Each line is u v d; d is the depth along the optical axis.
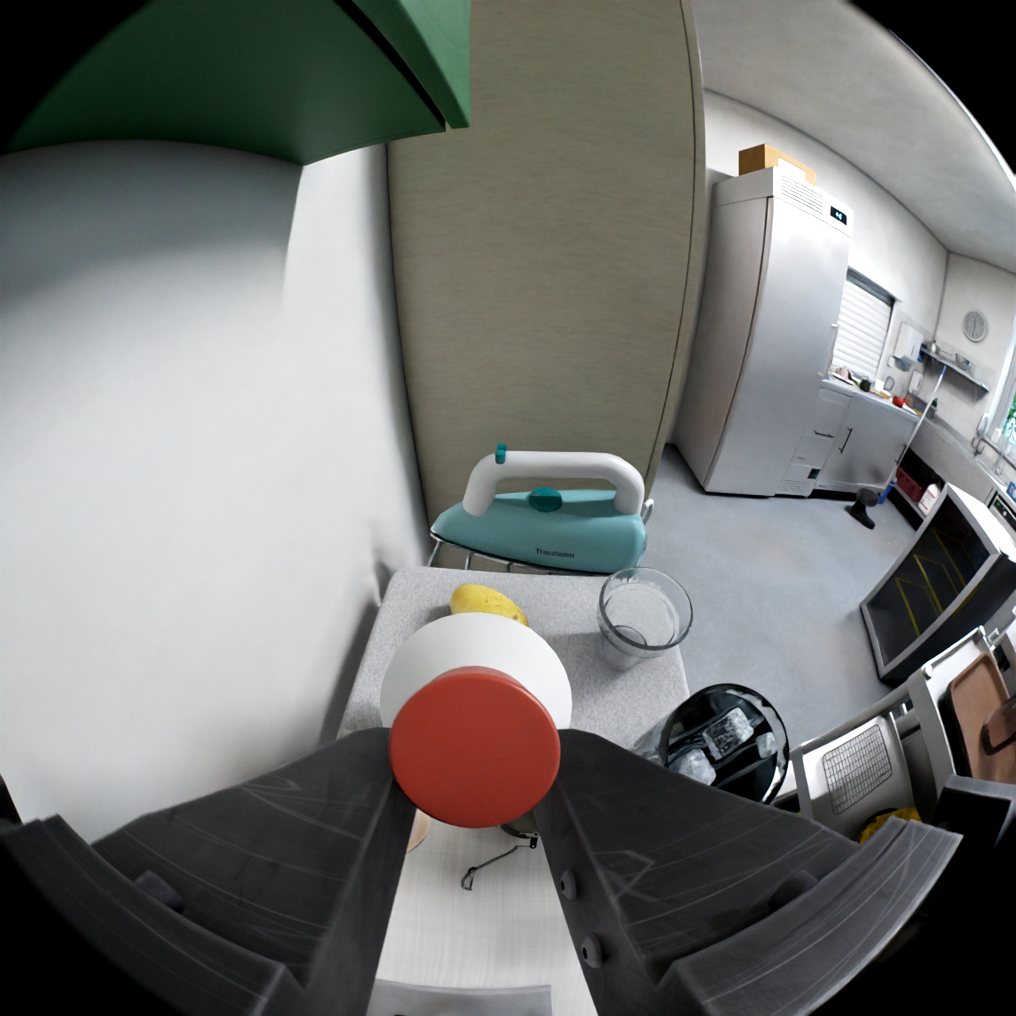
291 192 0.172
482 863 0.156
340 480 0.343
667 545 1.577
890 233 0.844
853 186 0.780
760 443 1.605
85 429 0.075
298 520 0.269
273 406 0.224
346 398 0.340
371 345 0.382
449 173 0.311
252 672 0.194
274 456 0.232
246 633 0.195
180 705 0.120
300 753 0.232
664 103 0.203
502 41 0.165
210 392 0.158
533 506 0.400
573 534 0.387
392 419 0.478
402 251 0.384
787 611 1.178
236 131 0.079
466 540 0.435
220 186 0.106
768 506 1.797
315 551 0.297
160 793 0.078
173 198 0.079
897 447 1.405
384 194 0.322
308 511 0.285
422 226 0.361
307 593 0.281
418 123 0.139
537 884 0.140
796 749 0.398
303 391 0.261
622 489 0.375
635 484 0.367
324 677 0.298
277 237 0.179
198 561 0.156
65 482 0.066
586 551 0.389
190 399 0.143
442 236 0.370
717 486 1.826
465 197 0.333
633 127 0.240
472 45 0.171
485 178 0.315
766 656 1.028
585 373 0.478
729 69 0.485
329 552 0.324
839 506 1.768
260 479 0.217
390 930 0.100
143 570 0.113
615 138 0.257
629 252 0.359
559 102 0.231
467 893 0.134
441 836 0.174
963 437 0.984
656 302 0.396
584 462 0.361
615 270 0.378
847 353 1.583
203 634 0.153
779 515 1.722
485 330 0.453
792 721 0.780
